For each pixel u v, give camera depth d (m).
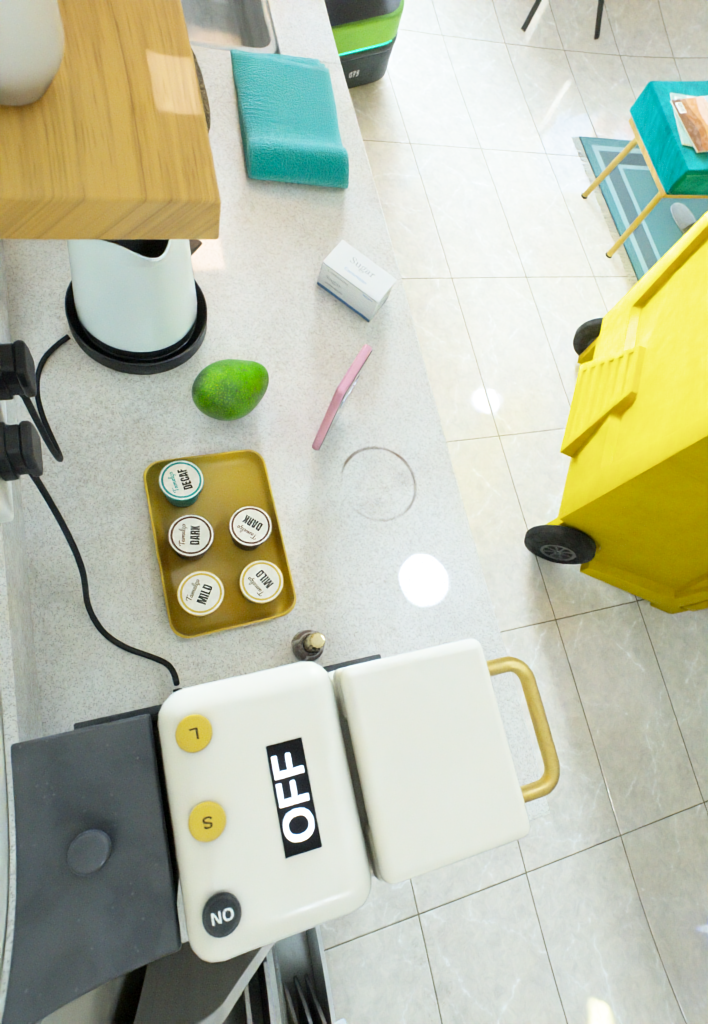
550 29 2.700
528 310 2.133
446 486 0.775
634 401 1.543
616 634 1.818
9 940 0.448
